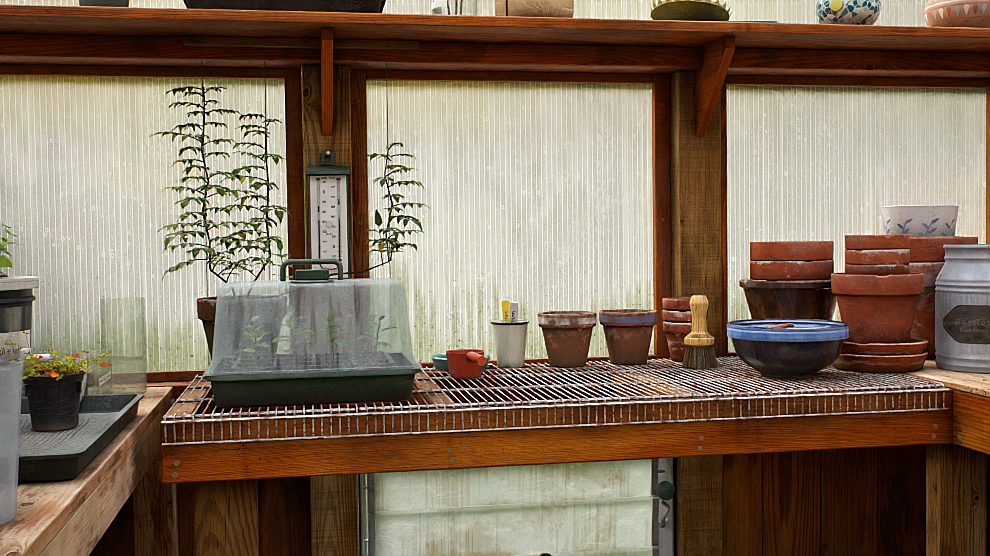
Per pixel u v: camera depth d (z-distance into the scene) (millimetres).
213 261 1861
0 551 901
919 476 2316
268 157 2028
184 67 1977
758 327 1738
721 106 2165
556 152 2127
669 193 2152
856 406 1668
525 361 2111
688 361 1933
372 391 1567
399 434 1537
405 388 1576
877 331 1841
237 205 1886
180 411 1581
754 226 2207
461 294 2103
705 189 2113
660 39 1978
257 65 1976
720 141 2116
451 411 1550
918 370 1846
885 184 2256
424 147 2080
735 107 2191
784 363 1737
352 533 2012
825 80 2204
